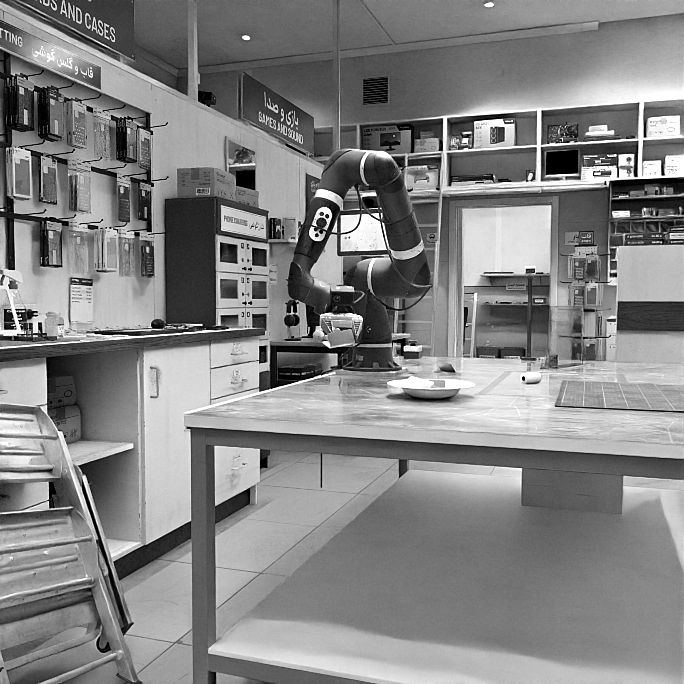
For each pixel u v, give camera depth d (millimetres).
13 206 2871
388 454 1495
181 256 3885
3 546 1798
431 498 2923
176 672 2015
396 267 2208
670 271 6116
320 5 7227
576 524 2584
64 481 2098
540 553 2286
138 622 2329
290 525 3340
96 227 3326
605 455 1358
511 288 11403
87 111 3309
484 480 3218
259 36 8075
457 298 8371
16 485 2118
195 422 1627
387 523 2593
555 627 1767
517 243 11342
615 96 7649
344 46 8388
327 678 1564
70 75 3149
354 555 2266
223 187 3952
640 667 1574
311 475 4297
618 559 2234
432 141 8008
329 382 2296
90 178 3337
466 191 7904
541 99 7888
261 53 8629
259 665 1616
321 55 8622
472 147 8135
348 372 2530
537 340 11318
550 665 1582
